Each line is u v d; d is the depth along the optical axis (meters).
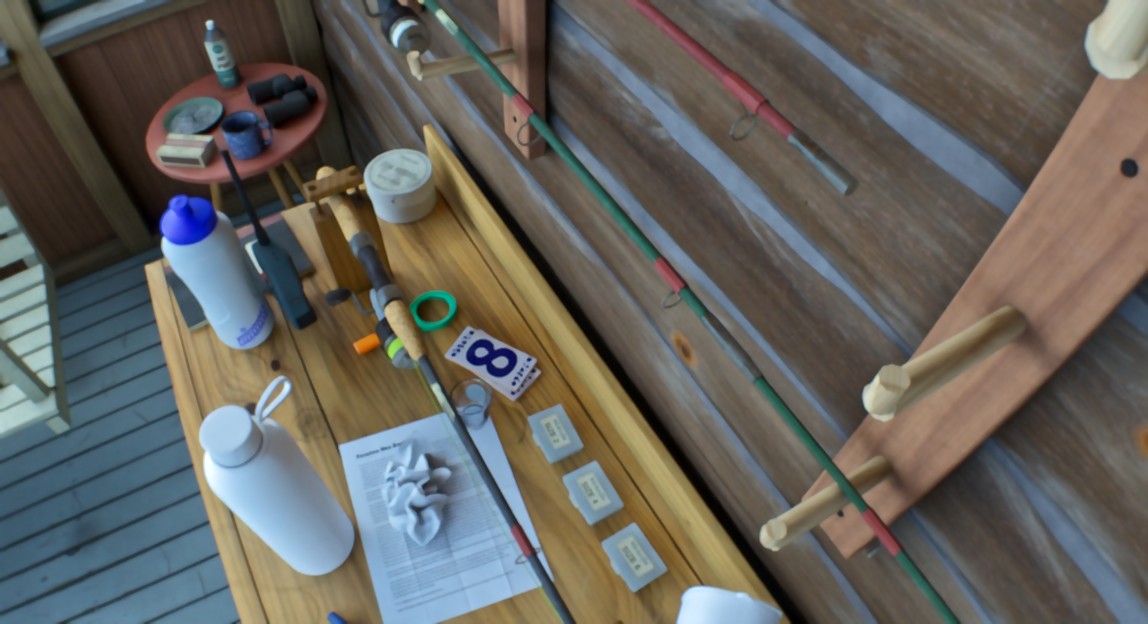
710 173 0.534
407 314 0.742
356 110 1.915
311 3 1.818
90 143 1.758
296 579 0.752
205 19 1.754
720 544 0.713
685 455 0.786
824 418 0.533
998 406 0.326
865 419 0.430
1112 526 0.313
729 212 0.526
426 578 0.756
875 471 0.417
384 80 1.380
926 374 0.262
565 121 0.731
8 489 1.614
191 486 1.646
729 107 0.471
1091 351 0.294
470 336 0.939
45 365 1.346
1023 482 0.370
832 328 0.468
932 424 0.375
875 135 0.370
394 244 1.053
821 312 0.473
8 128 1.650
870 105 0.368
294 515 0.624
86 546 1.540
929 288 0.369
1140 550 0.297
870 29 0.339
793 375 0.548
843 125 0.387
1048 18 0.250
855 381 0.463
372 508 0.804
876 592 0.534
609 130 0.636
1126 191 0.226
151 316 1.958
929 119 0.337
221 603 1.479
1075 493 0.329
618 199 0.699
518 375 0.903
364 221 0.899
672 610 0.738
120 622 1.437
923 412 0.378
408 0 0.948
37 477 1.640
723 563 0.722
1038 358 0.293
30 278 1.476
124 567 1.516
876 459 0.426
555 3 0.644
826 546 0.587
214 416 0.556
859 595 0.572
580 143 0.722
